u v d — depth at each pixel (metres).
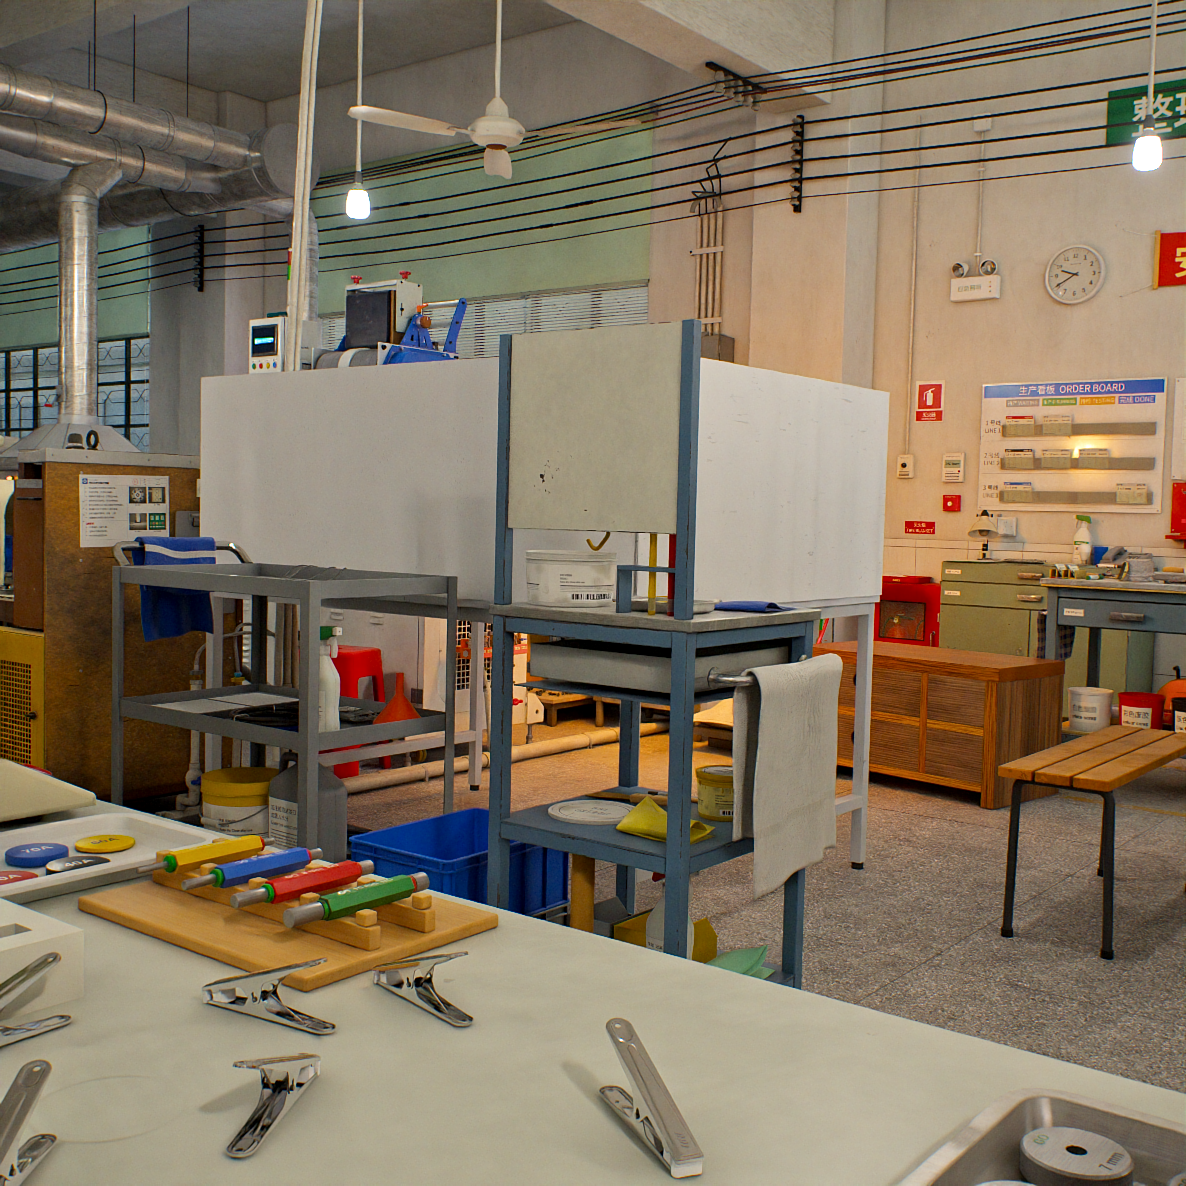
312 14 4.235
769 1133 0.513
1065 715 6.567
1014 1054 0.595
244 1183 0.466
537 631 2.399
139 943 0.715
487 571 3.203
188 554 3.428
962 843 4.216
